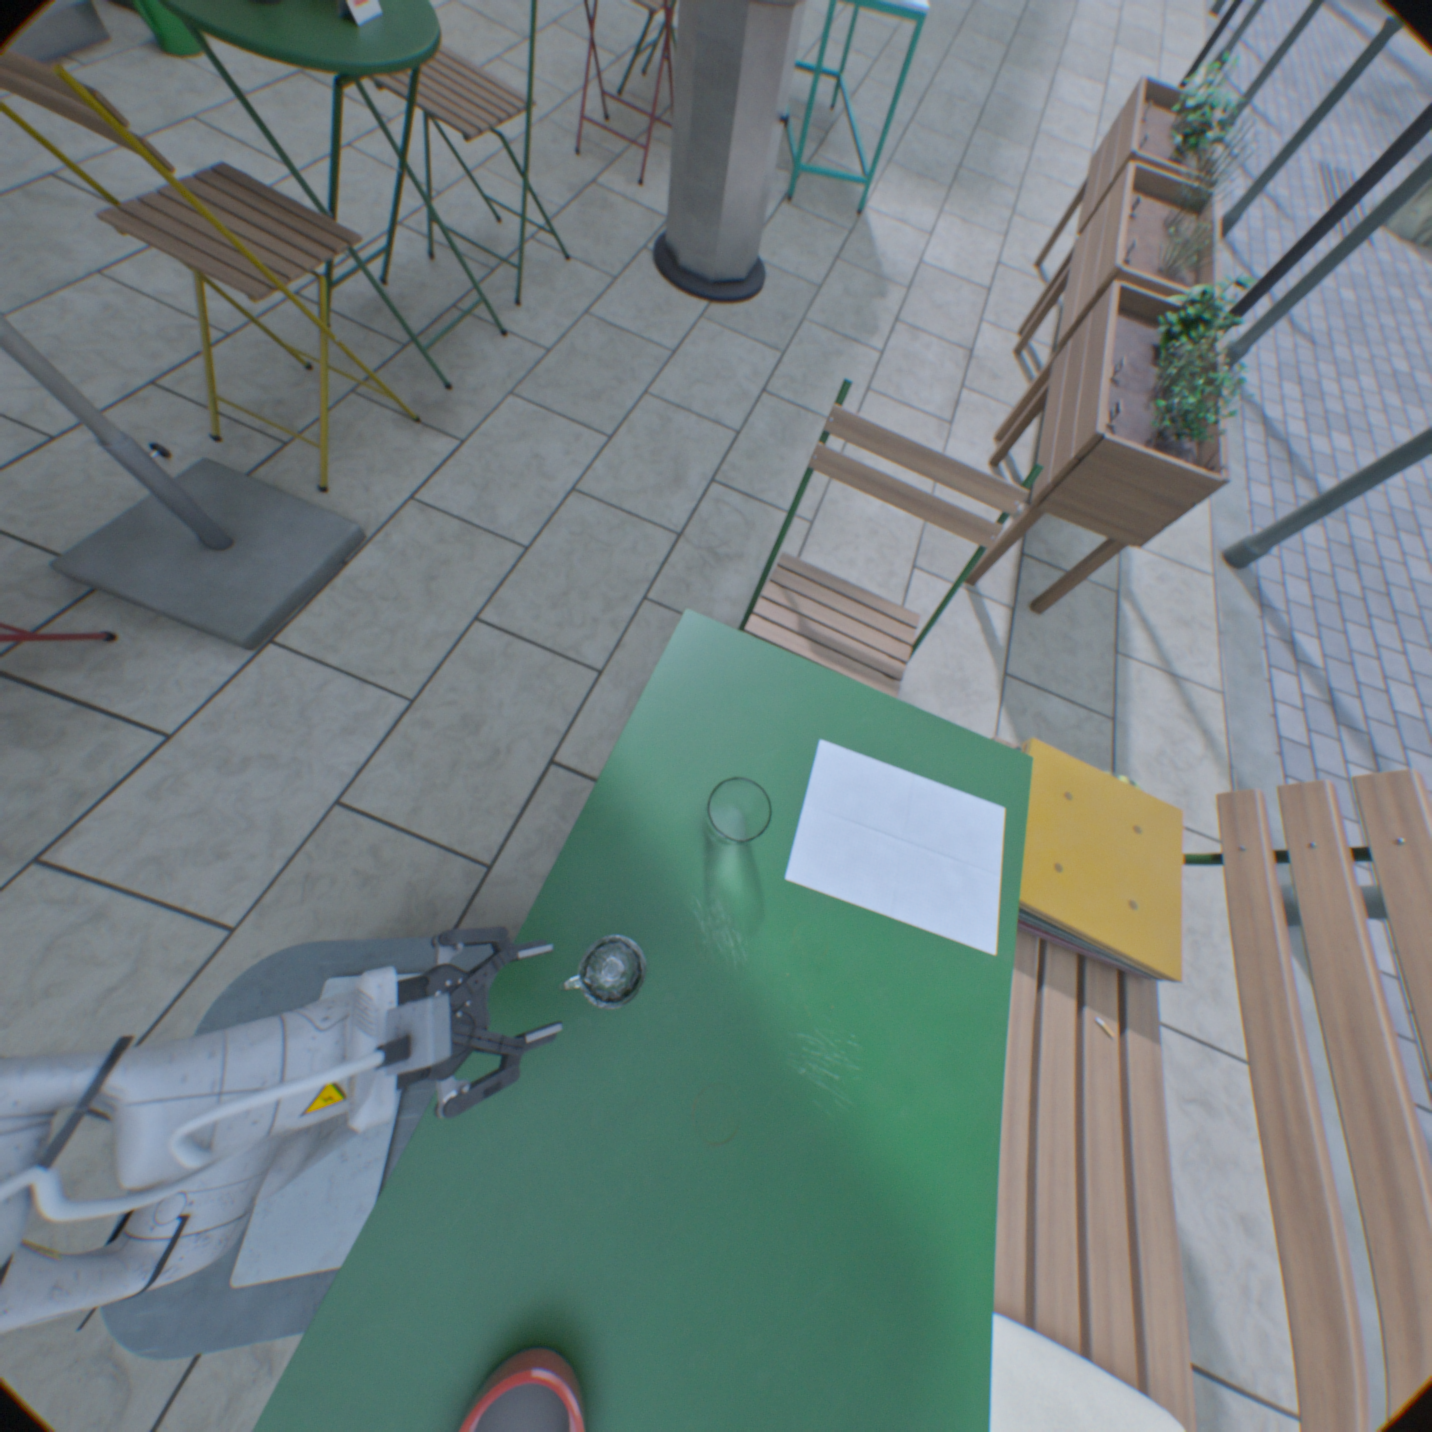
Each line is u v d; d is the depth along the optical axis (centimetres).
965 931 69.8
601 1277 50.4
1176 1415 75.0
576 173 263.0
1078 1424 67.5
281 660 140.3
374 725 137.4
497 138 261.6
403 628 149.9
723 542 184.1
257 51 124.7
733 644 82.0
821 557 189.2
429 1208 50.3
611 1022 58.6
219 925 115.0
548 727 145.5
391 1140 82.5
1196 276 198.3
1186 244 186.6
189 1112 31.5
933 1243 55.9
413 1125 83.8
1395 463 185.8
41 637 123.1
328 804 127.8
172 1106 31.2
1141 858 98.3
